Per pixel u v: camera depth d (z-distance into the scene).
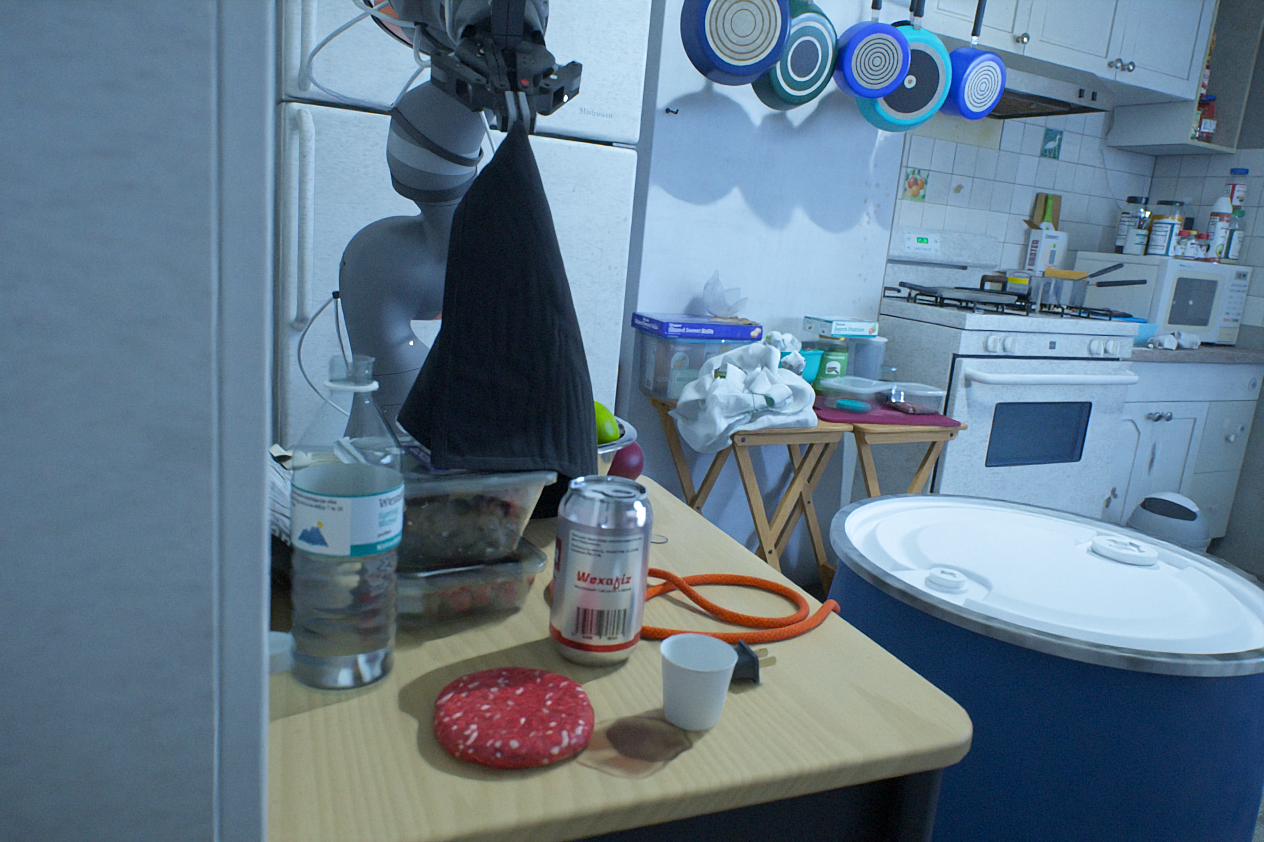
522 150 0.663
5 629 0.259
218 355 0.275
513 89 0.726
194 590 0.280
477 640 0.633
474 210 0.660
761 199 2.411
